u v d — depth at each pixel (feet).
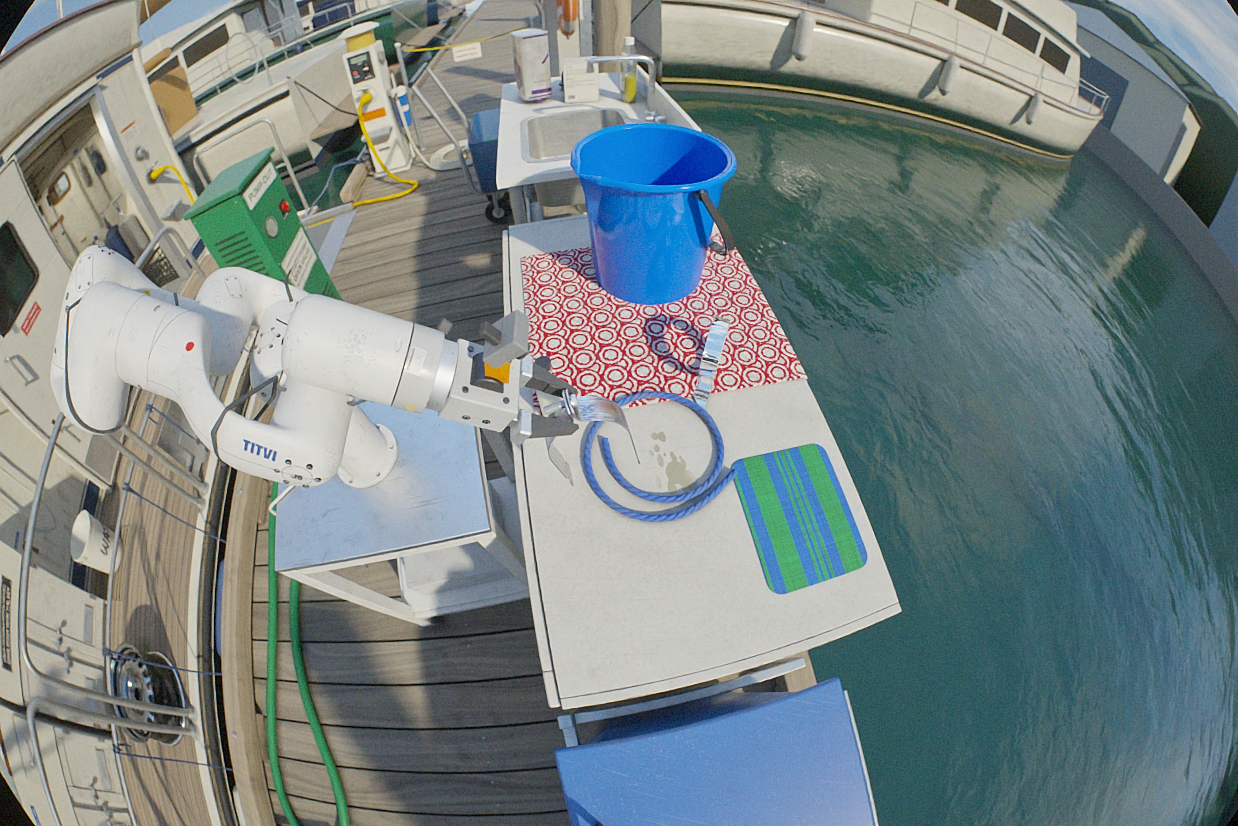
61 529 2.926
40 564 2.145
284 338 0.907
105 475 4.170
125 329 0.676
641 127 2.399
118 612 3.254
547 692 1.610
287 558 1.946
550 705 1.580
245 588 3.722
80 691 1.185
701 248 2.476
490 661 3.856
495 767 3.260
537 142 4.164
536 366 1.441
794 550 1.925
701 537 1.970
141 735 2.063
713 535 1.975
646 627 1.752
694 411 2.331
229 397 5.495
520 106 4.177
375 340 1.024
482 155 6.018
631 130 2.403
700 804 1.588
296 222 4.571
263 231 3.813
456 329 6.161
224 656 3.104
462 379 1.202
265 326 1.484
